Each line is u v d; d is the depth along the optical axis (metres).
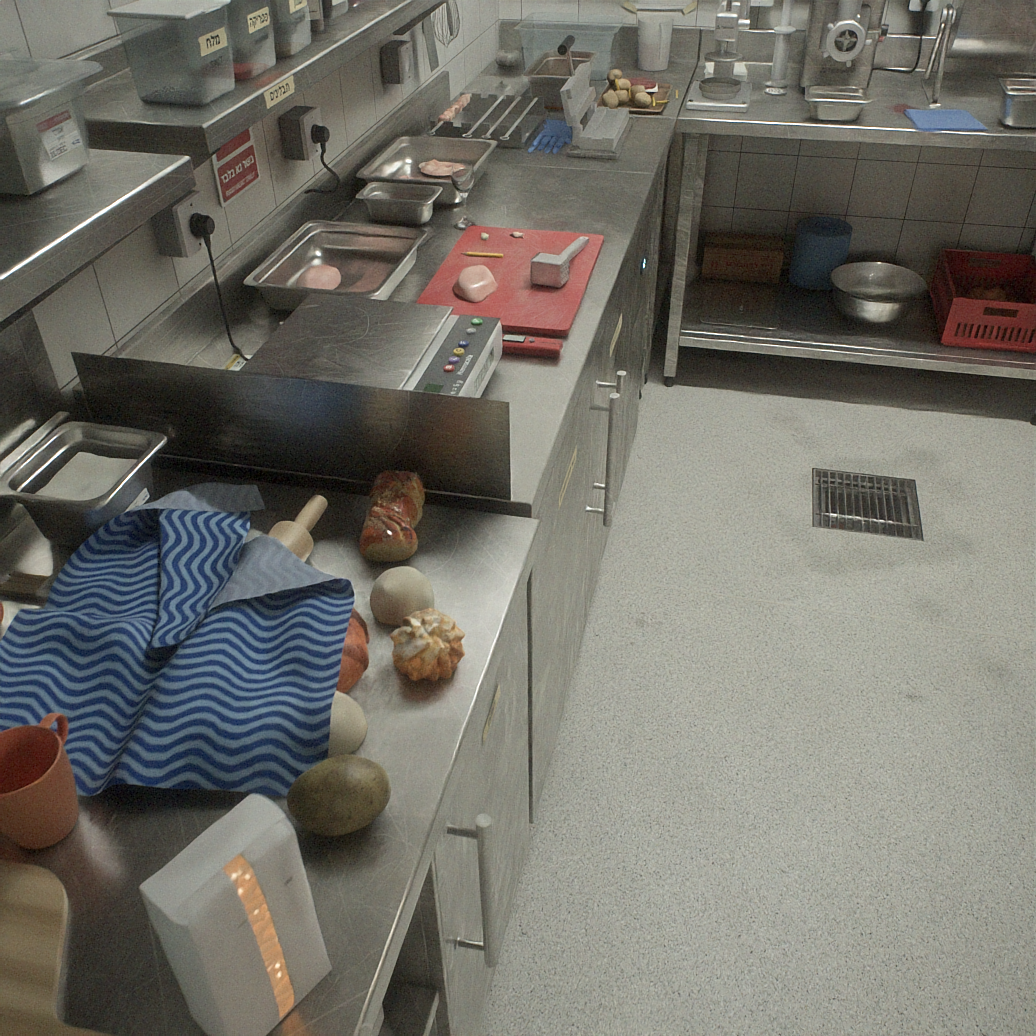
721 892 1.874
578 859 1.933
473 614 1.185
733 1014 1.693
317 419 1.358
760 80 3.117
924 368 3.122
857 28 2.673
